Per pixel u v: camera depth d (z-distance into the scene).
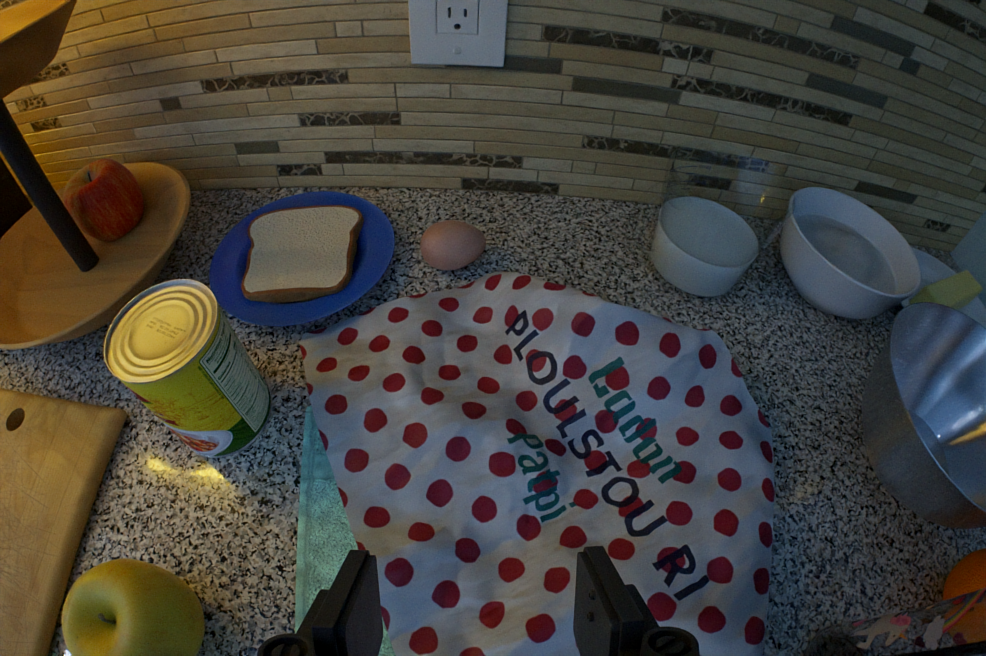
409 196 0.478
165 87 0.376
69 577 0.239
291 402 0.334
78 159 0.430
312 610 0.106
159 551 0.260
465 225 0.396
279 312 0.361
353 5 0.332
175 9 0.316
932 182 0.422
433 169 0.467
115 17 0.311
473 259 0.404
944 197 0.435
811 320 0.407
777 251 0.463
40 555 0.230
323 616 0.093
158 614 0.191
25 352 0.341
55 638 0.213
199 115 0.405
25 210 0.383
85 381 0.329
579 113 0.412
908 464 0.251
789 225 0.390
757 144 0.420
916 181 0.425
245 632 0.239
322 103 0.404
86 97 0.371
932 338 0.323
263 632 0.240
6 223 0.359
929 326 0.317
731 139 0.419
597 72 0.378
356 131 0.430
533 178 0.473
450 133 0.433
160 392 0.232
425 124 0.426
